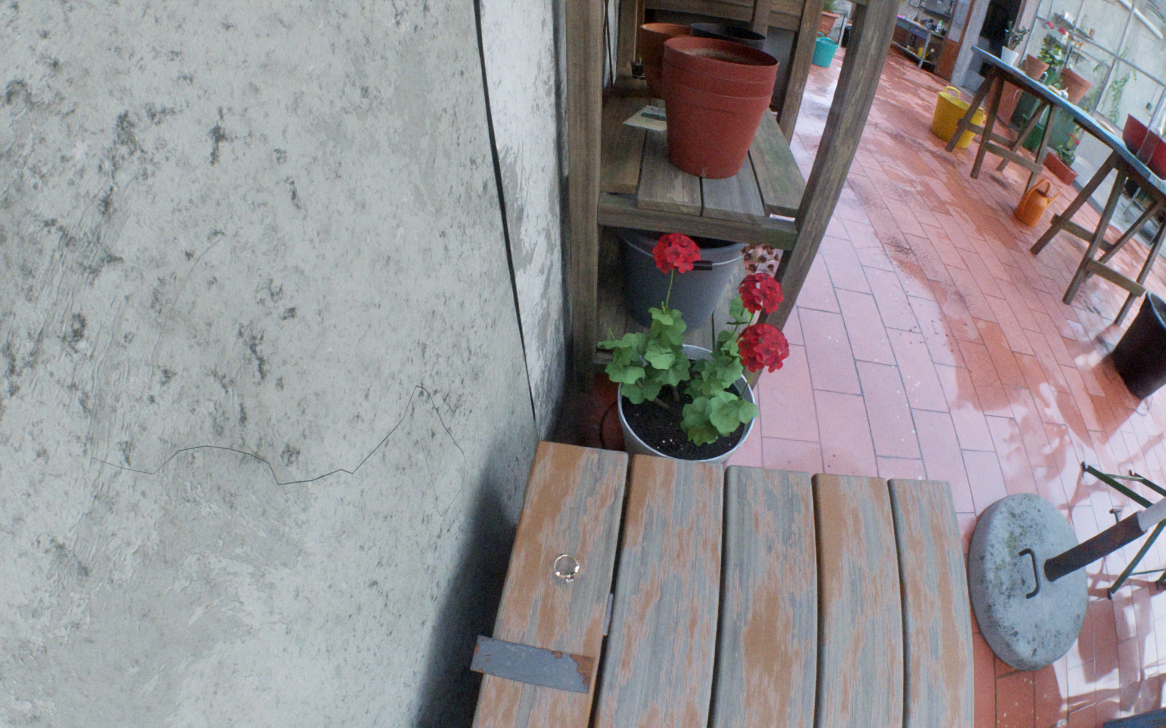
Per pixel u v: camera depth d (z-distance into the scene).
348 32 0.146
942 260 1.372
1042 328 1.165
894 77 3.450
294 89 0.129
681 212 0.611
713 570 0.347
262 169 0.125
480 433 0.421
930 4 4.108
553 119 0.520
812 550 0.352
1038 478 0.807
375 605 0.237
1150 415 0.881
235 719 0.109
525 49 0.364
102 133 0.060
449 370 0.333
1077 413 0.922
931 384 1.011
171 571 0.095
